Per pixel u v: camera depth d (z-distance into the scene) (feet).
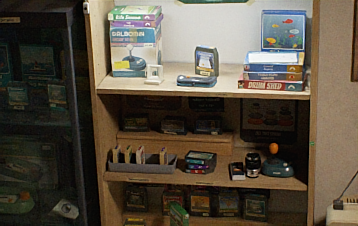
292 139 9.292
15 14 8.048
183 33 9.070
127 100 9.493
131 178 8.810
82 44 9.343
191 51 9.131
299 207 9.599
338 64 8.982
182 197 9.551
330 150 9.374
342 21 8.798
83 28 9.268
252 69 8.231
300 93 8.119
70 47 8.110
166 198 9.585
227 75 8.720
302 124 9.208
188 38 9.081
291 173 8.622
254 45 8.970
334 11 8.774
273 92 8.174
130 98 9.476
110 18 8.587
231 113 9.318
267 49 8.754
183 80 8.415
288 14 8.559
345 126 9.233
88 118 9.676
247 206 9.446
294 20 8.568
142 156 8.961
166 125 9.290
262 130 9.321
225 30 8.968
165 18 9.044
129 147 8.941
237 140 9.424
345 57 8.938
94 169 9.921
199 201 9.557
